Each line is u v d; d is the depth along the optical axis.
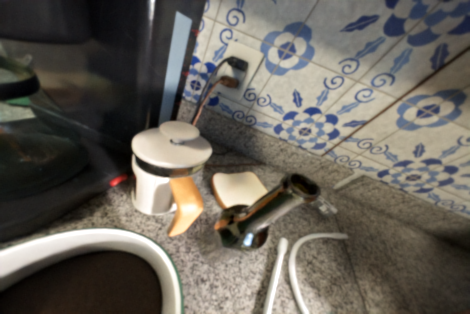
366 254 0.290
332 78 0.290
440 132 0.300
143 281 0.107
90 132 0.227
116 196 0.217
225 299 0.167
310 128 0.361
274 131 0.389
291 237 0.263
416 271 0.299
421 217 0.412
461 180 0.346
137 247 0.104
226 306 0.163
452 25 0.217
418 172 0.360
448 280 0.310
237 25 0.278
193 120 0.293
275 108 0.353
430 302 0.253
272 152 0.405
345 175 0.391
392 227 0.396
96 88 0.173
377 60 0.259
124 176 0.220
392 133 0.323
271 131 0.391
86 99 0.188
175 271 0.083
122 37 0.132
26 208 0.144
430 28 0.224
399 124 0.309
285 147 0.386
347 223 0.346
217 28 0.288
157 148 0.137
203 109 0.379
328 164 0.384
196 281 0.171
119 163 0.222
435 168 0.344
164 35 0.138
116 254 0.114
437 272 0.318
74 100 0.194
